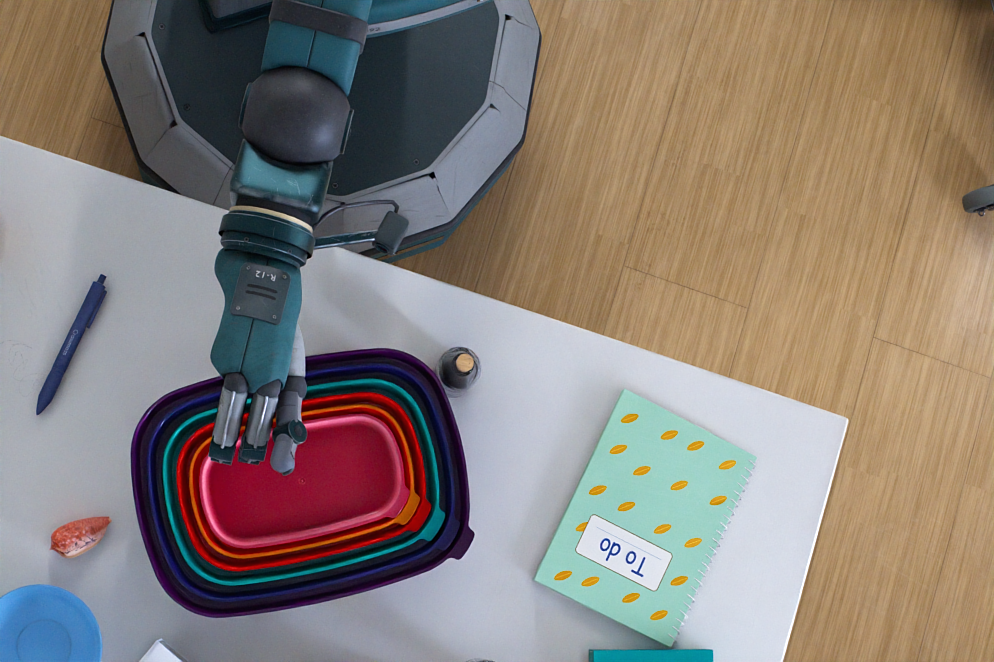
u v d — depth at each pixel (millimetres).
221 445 1087
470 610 1523
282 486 1421
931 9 2457
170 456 1409
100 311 1487
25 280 1477
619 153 2355
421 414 1444
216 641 1481
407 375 1447
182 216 1506
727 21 2399
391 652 1507
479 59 2066
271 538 1415
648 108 2368
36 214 1484
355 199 2026
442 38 2060
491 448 1539
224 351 1075
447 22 2063
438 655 1515
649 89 2370
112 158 2230
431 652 1514
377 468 1437
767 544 1577
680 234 2361
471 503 1531
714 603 1563
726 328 2361
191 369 1497
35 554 1460
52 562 1462
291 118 1096
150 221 1501
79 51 2234
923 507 2391
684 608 1547
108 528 1473
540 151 2335
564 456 1550
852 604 2360
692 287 2357
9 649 1442
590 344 1563
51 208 1486
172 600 1477
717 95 2387
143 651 1469
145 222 1500
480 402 1540
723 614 1564
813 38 2421
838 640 2352
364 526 1431
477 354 1543
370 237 1158
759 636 1568
